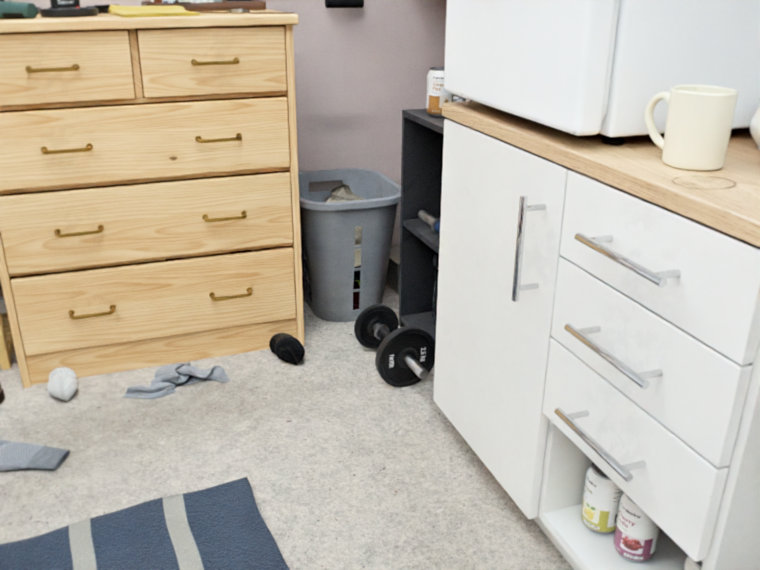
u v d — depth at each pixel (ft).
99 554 4.207
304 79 7.218
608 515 3.929
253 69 5.629
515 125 3.893
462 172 4.444
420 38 7.453
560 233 3.527
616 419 3.277
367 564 4.191
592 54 3.131
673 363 2.873
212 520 4.470
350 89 7.409
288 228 6.205
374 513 4.593
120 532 4.361
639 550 3.746
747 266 2.460
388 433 5.401
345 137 7.578
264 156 5.909
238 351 6.518
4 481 4.847
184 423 5.505
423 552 4.281
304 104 7.310
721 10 3.266
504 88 3.790
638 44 3.188
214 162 5.793
